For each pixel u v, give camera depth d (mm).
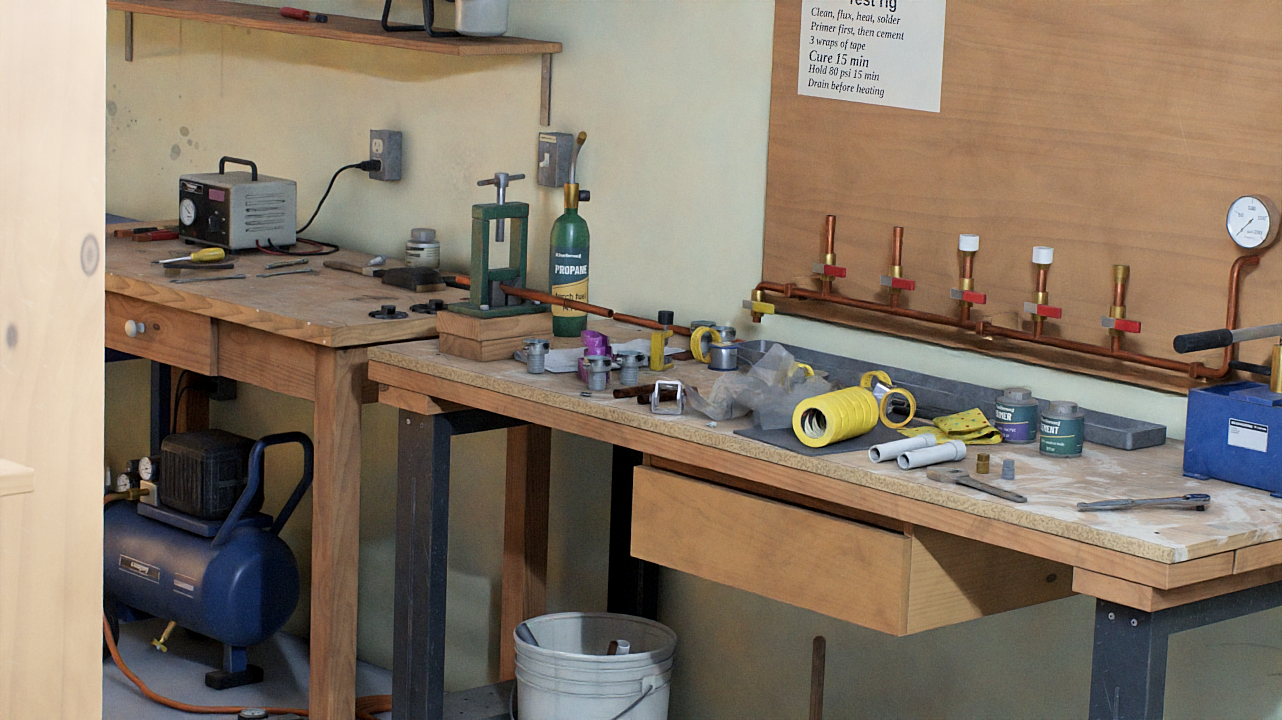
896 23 5175
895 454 4584
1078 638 5036
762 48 5449
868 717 5415
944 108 5114
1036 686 5114
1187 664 4873
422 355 5317
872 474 4495
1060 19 4911
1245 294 4693
